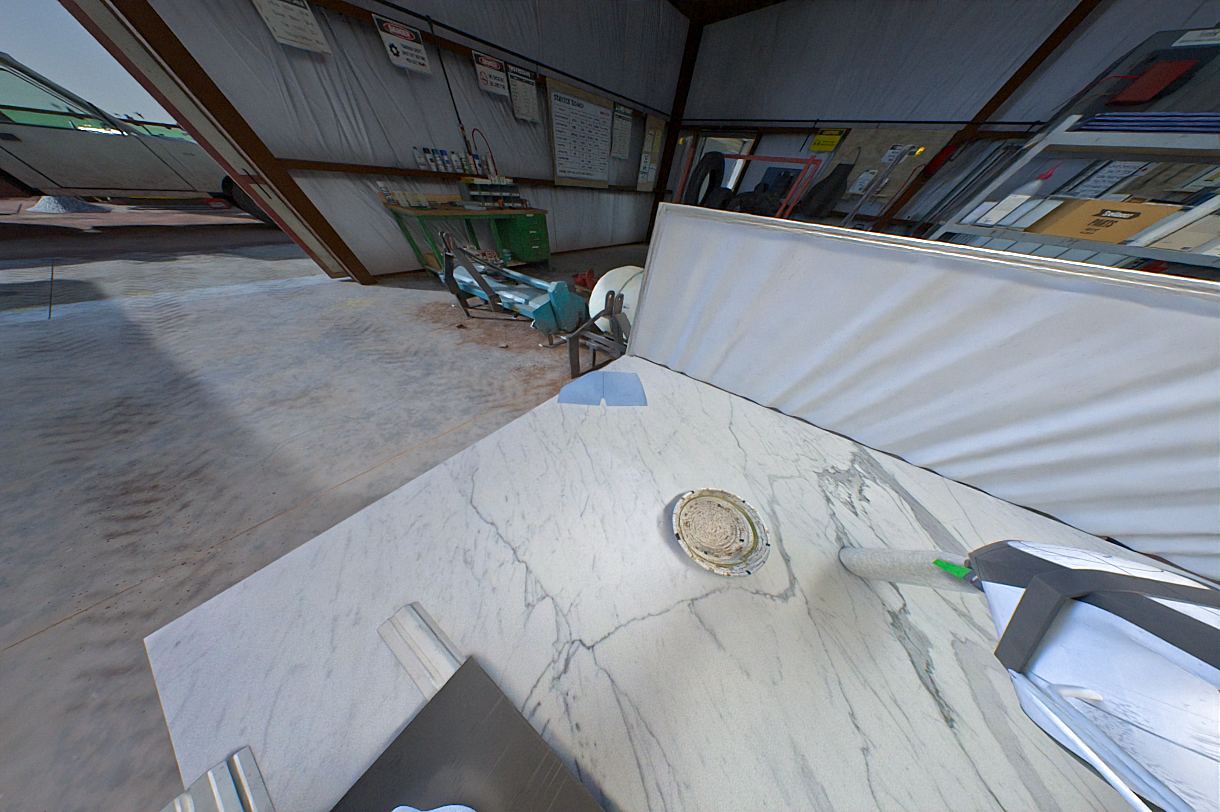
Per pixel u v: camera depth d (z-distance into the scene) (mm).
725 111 4069
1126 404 422
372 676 341
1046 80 2640
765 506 573
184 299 2307
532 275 3648
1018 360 453
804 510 574
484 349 2110
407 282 3055
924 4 2714
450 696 308
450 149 2751
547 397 1734
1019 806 307
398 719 316
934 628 432
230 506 1063
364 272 2810
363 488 1166
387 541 459
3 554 888
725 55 3683
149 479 1116
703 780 302
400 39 2010
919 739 340
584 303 2208
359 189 2493
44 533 942
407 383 1720
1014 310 415
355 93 2127
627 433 702
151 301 2233
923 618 441
